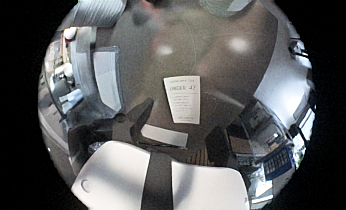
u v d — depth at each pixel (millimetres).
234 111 131
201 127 173
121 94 183
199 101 134
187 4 59
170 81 130
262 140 506
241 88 106
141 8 68
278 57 398
